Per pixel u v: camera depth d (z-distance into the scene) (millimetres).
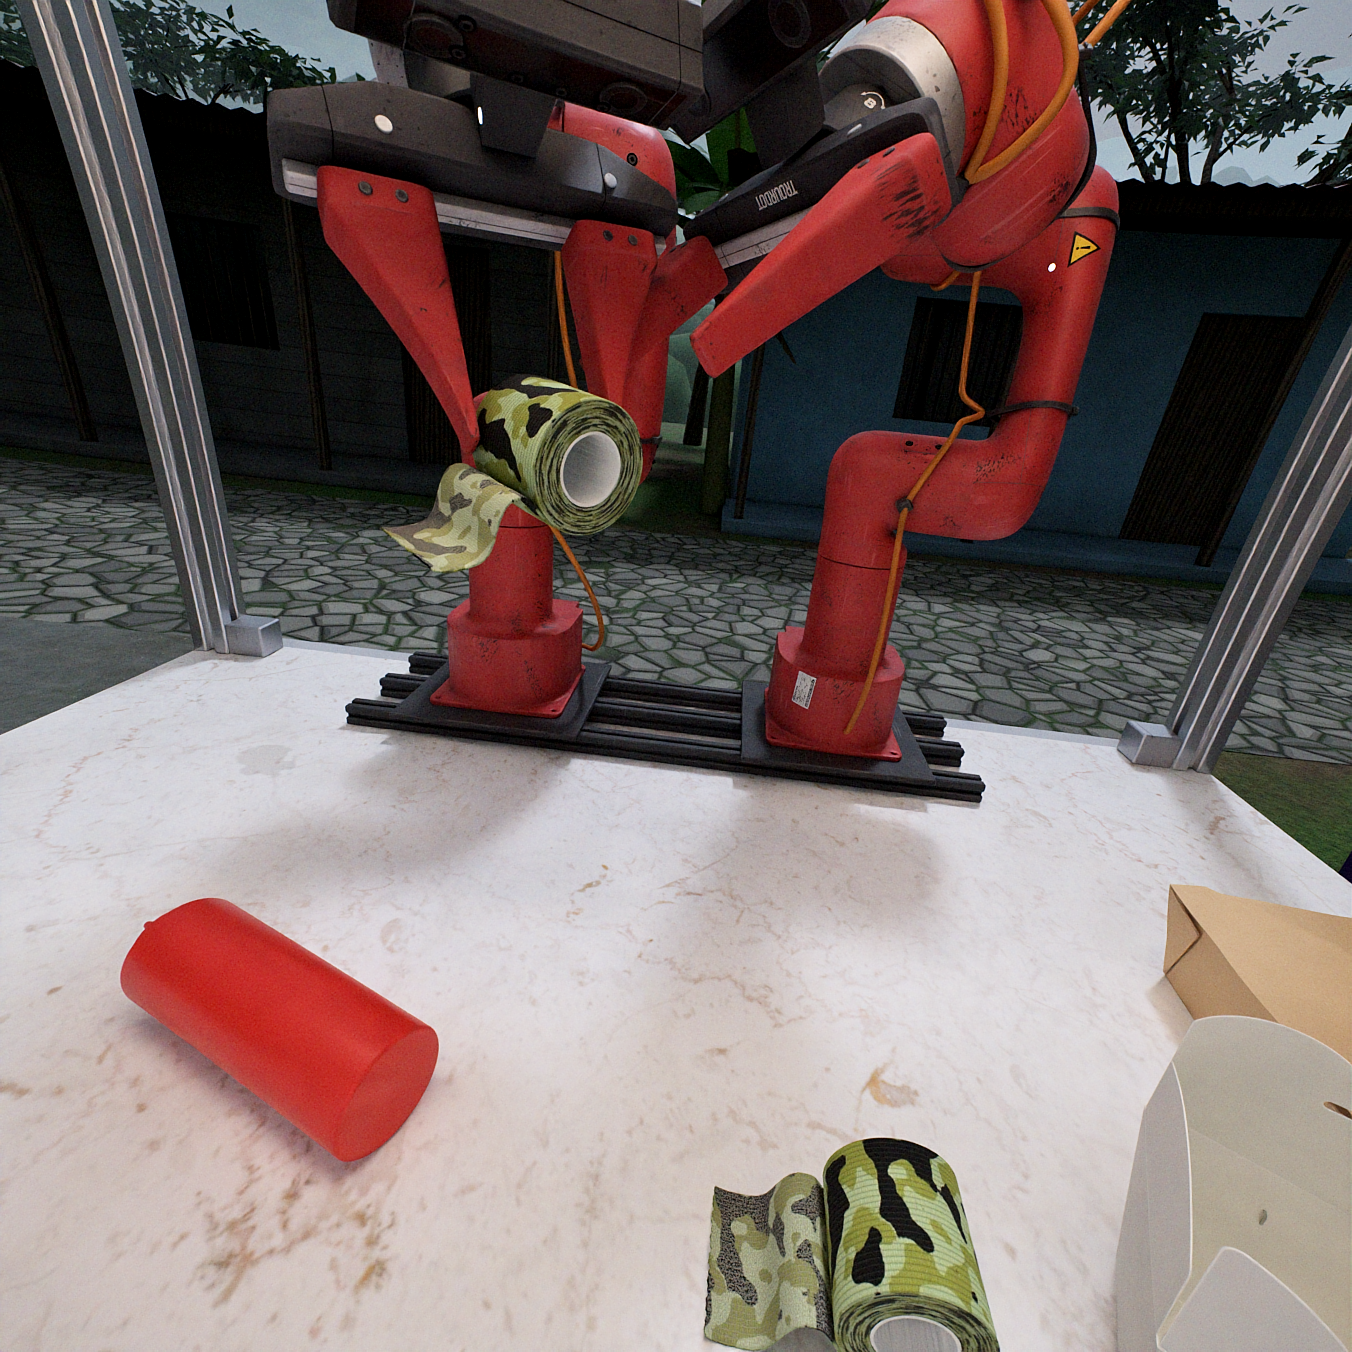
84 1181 291
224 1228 278
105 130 581
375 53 277
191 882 444
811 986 413
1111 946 472
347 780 564
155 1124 311
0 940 394
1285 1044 246
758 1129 330
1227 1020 253
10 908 415
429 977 392
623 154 495
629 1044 365
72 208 6306
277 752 593
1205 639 705
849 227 240
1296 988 365
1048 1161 333
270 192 6147
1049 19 306
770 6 252
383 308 269
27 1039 343
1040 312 520
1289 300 5919
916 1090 358
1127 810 643
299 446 7003
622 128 495
